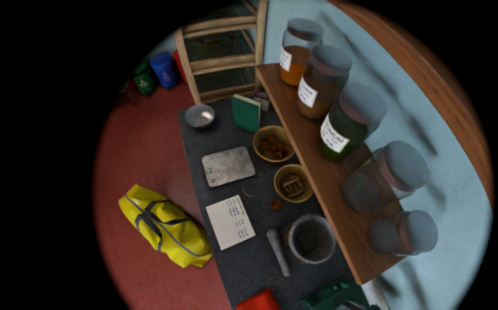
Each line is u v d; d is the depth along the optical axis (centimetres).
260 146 89.3
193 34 67.2
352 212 40.5
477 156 11.3
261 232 76.9
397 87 34.1
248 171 83.3
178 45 67.5
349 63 34.9
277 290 70.3
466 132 11.5
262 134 89.3
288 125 45.5
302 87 40.5
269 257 74.0
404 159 28.3
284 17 60.9
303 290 72.0
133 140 161.2
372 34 15.5
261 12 68.7
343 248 38.1
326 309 59.1
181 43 67.3
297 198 84.6
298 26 37.2
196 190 77.7
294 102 48.6
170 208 126.6
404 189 27.4
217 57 91.6
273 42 77.5
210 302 130.3
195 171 80.4
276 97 48.0
